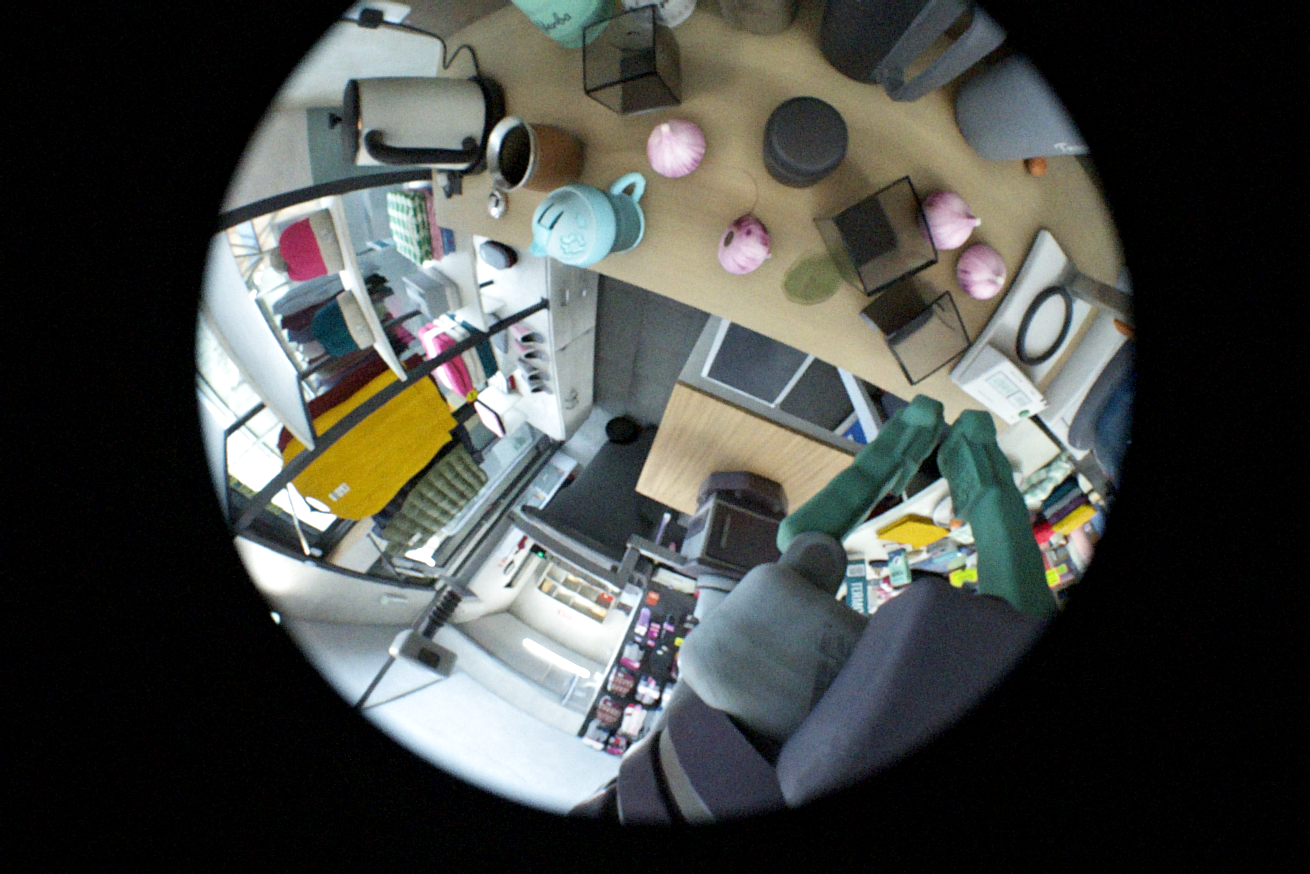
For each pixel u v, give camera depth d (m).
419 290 0.549
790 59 0.129
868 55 0.077
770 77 0.147
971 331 0.185
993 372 0.152
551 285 0.948
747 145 0.195
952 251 0.161
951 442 0.063
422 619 0.514
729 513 0.432
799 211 0.214
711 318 0.685
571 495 1.336
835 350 0.276
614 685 1.070
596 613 3.469
